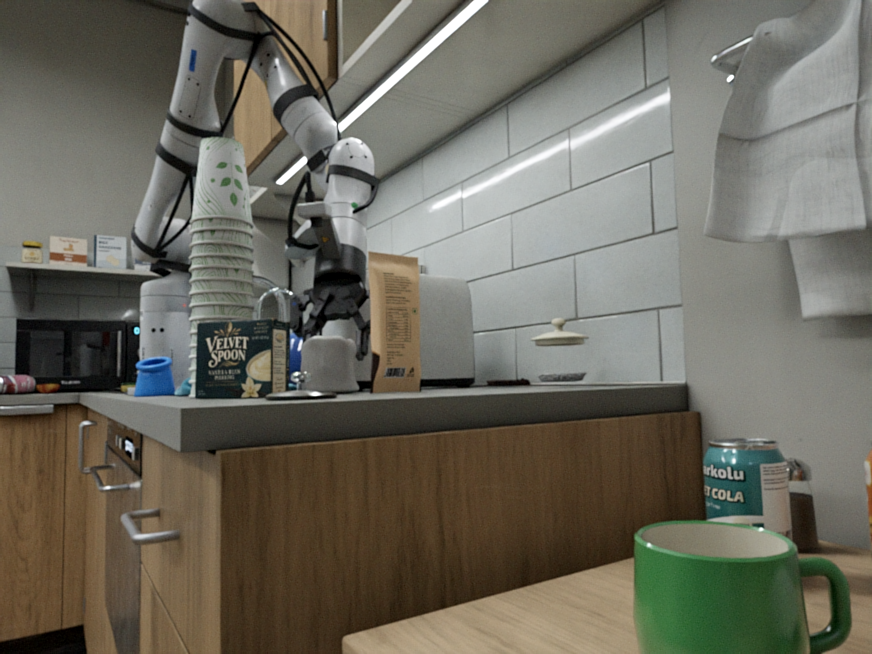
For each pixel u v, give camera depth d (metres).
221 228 0.761
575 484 0.637
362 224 0.909
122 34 2.753
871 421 0.604
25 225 2.496
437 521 0.542
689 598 0.300
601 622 0.432
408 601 0.521
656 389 0.744
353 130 1.221
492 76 1.017
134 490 0.883
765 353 0.695
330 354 0.769
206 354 0.699
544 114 1.020
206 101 1.009
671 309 0.803
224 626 0.439
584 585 0.509
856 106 0.536
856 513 0.614
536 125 1.036
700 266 0.768
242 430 0.472
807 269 0.622
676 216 0.799
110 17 2.732
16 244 2.474
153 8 2.835
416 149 1.331
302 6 1.118
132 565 0.885
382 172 1.472
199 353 0.704
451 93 1.074
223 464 0.447
